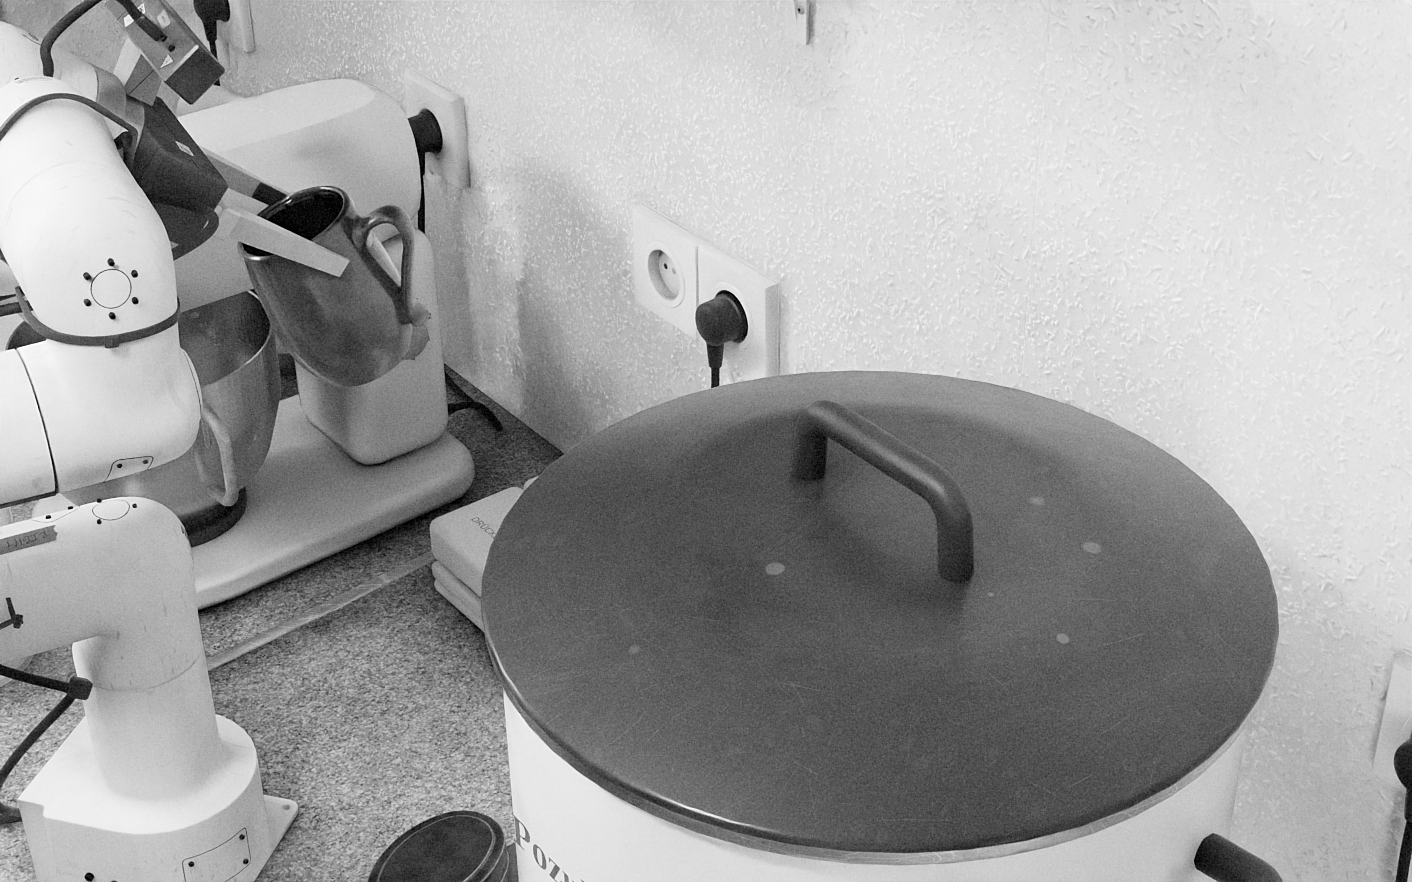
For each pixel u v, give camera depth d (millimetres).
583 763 857
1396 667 1144
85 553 1262
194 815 1358
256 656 1618
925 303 1385
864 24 1339
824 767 835
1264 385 1169
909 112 1333
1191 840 898
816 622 887
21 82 1169
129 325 1076
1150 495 987
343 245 1390
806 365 1518
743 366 1563
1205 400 1209
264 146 1584
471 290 1900
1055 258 1270
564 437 1852
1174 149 1163
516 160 1755
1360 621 1170
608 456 1027
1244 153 1124
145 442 1113
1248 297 1156
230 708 1566
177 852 1357
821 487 968
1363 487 1136
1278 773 1265
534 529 980
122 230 1064
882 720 847
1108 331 1255
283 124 1611
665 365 1674
